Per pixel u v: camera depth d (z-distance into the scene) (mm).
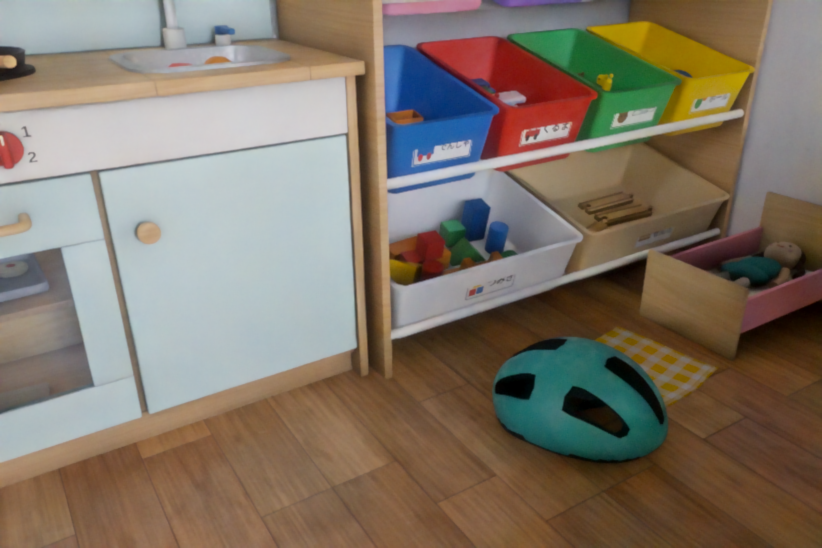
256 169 1004
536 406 1021
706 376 1235
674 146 1684
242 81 932
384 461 1042
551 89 1337
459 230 1491
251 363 1115
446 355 1308
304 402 1178
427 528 923
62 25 1080
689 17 1574
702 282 1291
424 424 1121
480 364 1279
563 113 1236
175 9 1155
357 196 1106
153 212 948
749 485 992
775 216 1522
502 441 1081
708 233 1614
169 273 990
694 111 1442
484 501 966
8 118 823
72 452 1041
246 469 1030
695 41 1567
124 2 1113
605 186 1804
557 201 1722
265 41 1225
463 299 1288
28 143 842
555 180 1690
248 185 1006
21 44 1062
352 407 1164
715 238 1648
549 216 1428
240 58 1143
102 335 972
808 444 1072
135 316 987
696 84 1389
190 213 975
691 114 1446
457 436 1093
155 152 922
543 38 1505
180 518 945
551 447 1015
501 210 1553
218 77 914
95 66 979
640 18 1683
